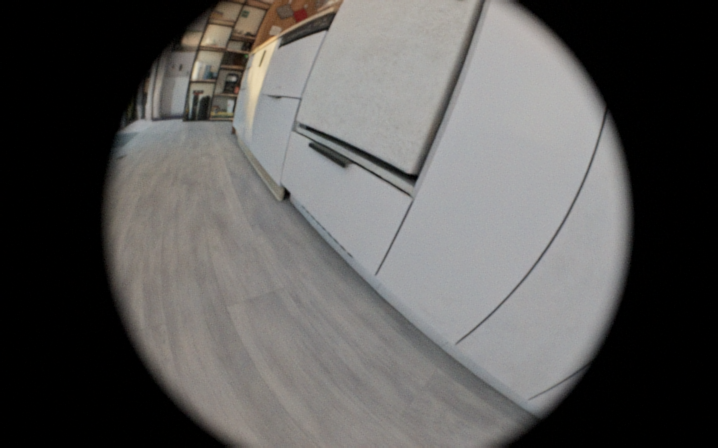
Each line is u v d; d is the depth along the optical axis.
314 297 0.512
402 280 0.456
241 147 1.339
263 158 0.945
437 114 0.341
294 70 0.657
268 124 0.870
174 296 0.300
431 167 0.367
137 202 0.425
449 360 0.436
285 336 0.379
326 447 0.178
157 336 0.196
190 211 0.564
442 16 0.240
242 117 1.290
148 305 0.230
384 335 0.473
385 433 0.229
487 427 0.231
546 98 0.182
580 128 0.153
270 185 0.937
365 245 0.520
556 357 0.197
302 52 0.607
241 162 1.108
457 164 0.330
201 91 1.677
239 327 0.343
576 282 0.189
